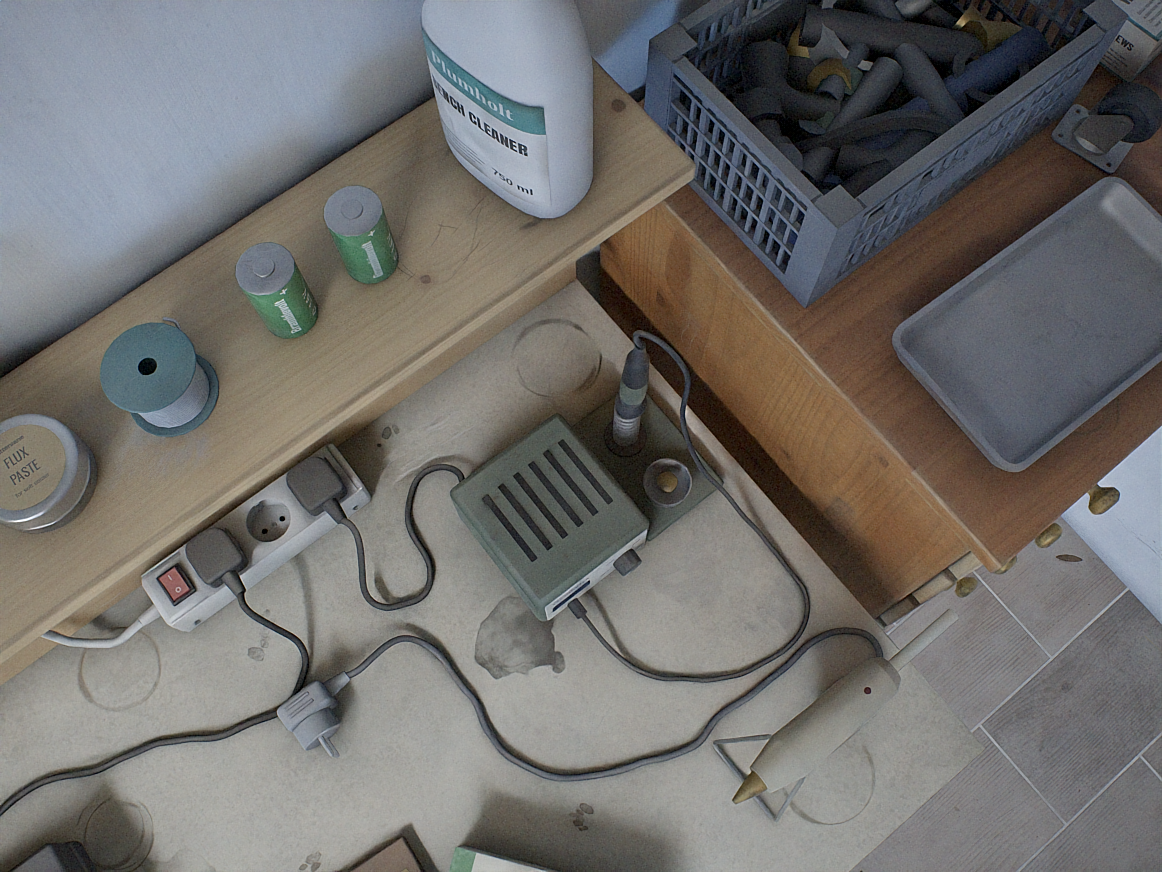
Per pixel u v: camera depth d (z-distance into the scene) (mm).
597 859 887
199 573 906
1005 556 766
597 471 919
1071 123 887
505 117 587
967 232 856
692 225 859
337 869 885
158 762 915
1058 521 1802
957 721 921
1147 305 831
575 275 1059
